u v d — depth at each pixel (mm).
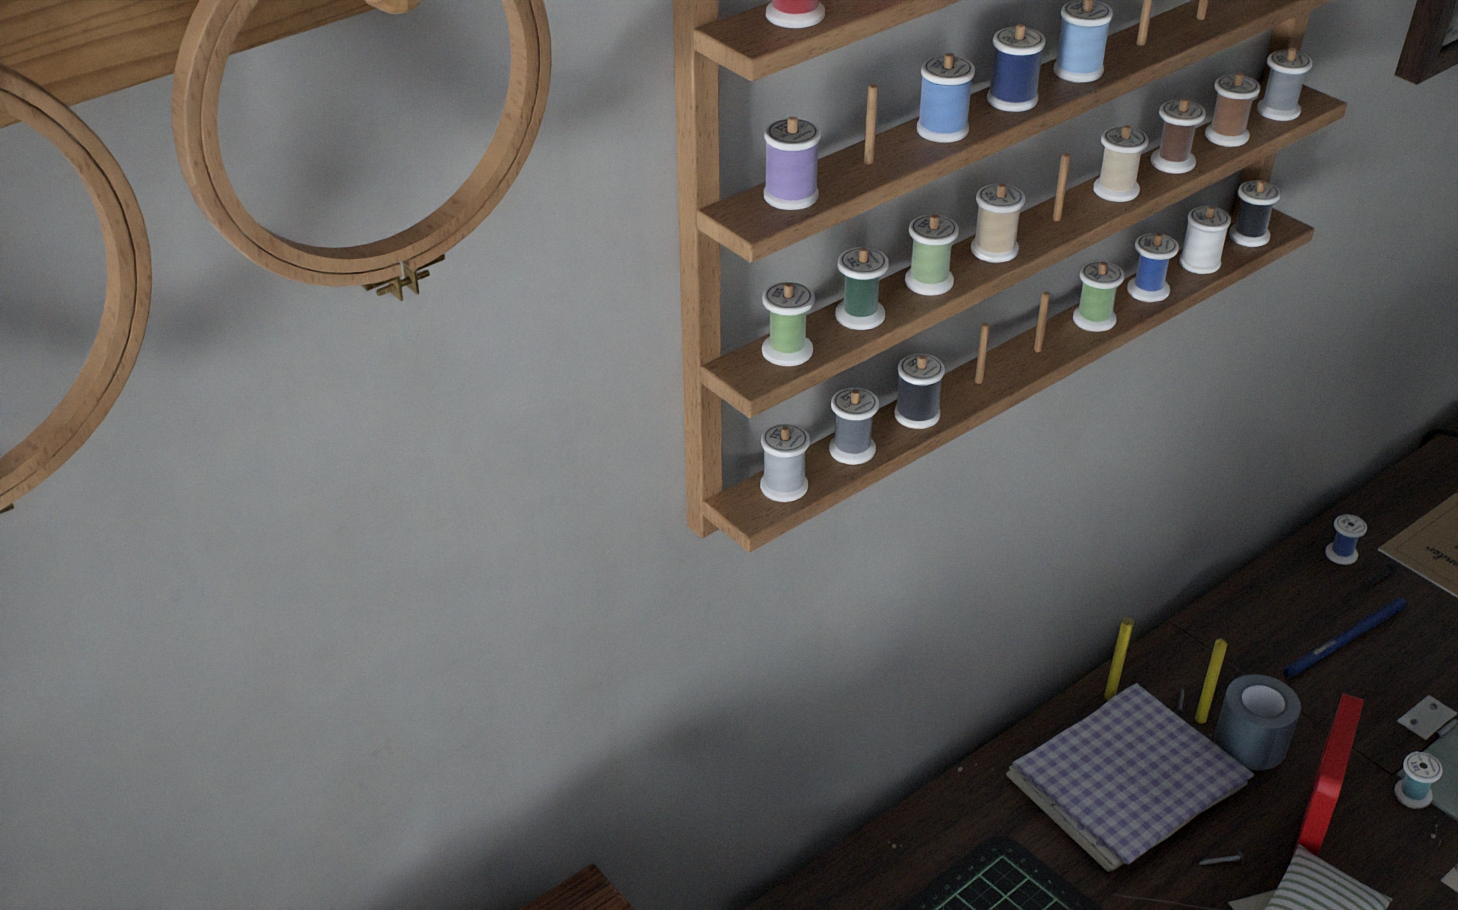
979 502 1165
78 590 719
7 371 644
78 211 628
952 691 1289
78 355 660
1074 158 1022
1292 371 1377
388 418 780
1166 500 1353
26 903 794
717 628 1042
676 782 1105
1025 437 1159
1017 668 1340
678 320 871
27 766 751
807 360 877
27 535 688
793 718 1158
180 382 697
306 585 802
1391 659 1376
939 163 846
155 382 689
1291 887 1159
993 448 1139
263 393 727
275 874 897
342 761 884
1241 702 1277
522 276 786
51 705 742
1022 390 1011
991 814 1262
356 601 829
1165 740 1291
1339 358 1423
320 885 926
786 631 1094
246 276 690
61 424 599
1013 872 1218
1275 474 1465
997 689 1337
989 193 933
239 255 683
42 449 597
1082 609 1360
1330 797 1155
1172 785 1256
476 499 845
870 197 825
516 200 760
